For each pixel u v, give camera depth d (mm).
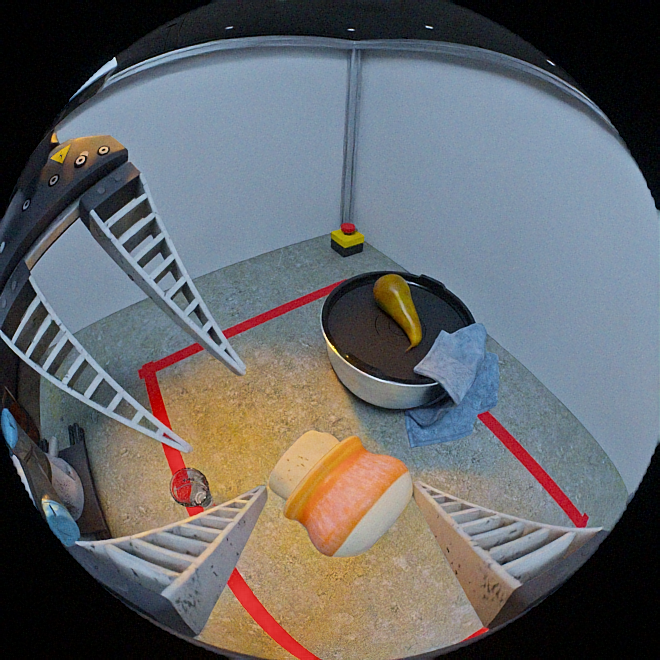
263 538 365
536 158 394
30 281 79
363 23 2982
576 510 343
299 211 853
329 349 488
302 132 693
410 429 499
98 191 104
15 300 72
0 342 1042
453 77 432
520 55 2044
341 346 471
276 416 516
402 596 297
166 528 76
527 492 400
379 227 857
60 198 87
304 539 368
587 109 214
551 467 426
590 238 368
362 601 295
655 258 228
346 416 521
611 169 256
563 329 485
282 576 323
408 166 667
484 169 504
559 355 509
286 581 317
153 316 680
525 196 455
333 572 331
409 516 394
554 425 490
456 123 499
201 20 1656
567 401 513
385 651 207
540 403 531
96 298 628
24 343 81
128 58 1919
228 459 453
